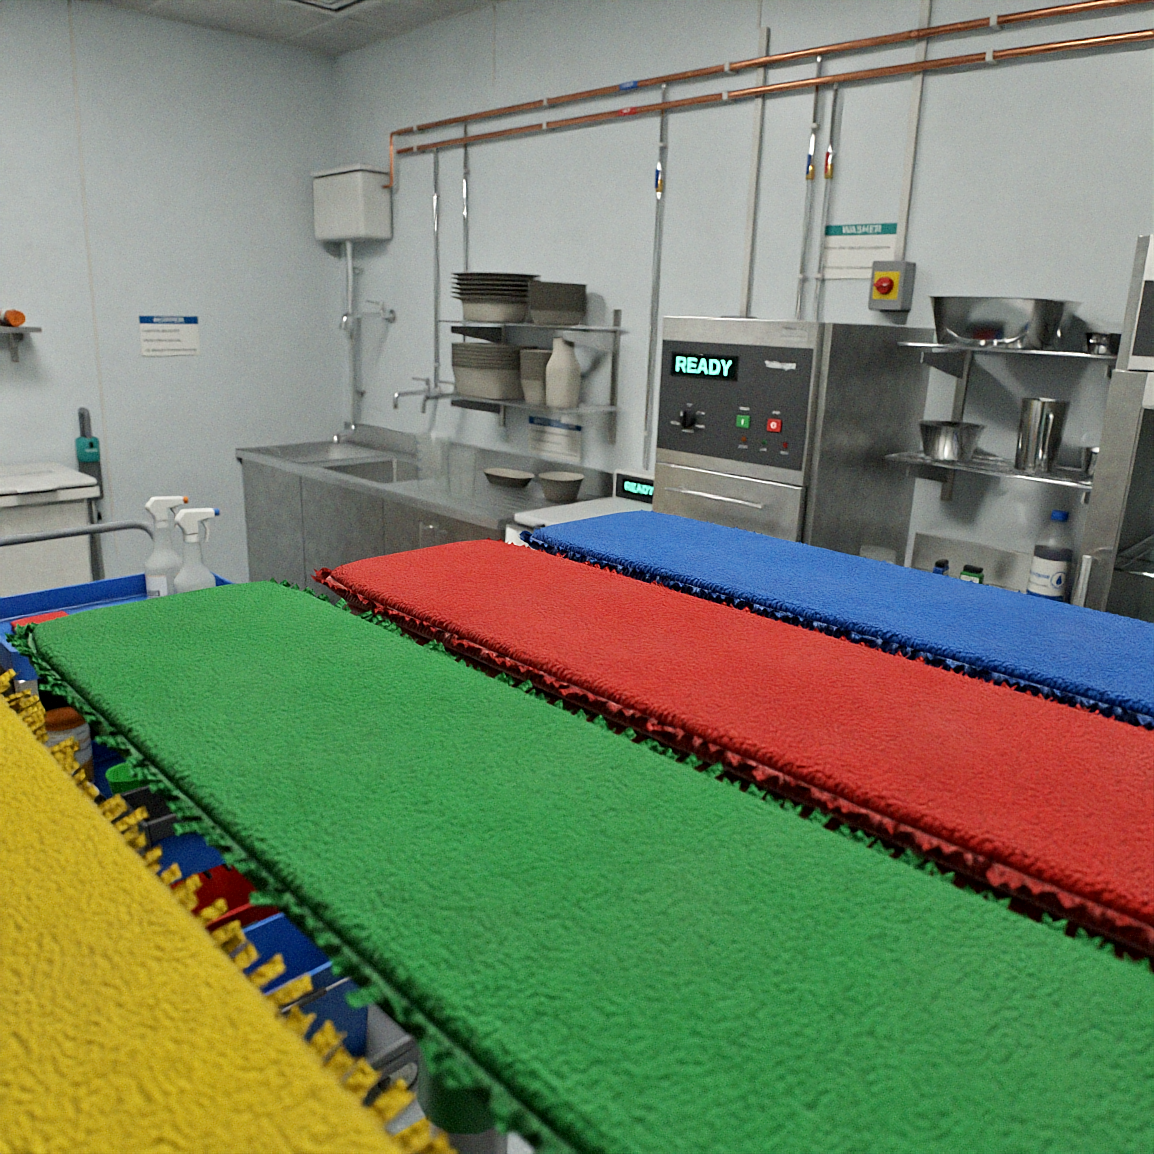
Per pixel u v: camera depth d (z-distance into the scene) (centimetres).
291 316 429.9
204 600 36.3
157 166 372.6
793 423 214.1
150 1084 13.5
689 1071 14.2
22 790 21.6
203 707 26.6
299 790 22.3
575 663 31.1
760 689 29.5
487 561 43.5
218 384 412.3
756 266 279.3
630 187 308.3
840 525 229.1
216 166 389.5
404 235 401.5
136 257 375.0
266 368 426.9
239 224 402.5
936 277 241.0
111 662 29.7
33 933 16.7
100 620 33.5
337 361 452.4
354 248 430.6
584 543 47.6
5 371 350.1
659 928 17.7
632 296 316.1
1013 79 218.4
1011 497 237.2
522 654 32.1
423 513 327.7
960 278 236.5
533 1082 14.0
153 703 26.7
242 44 385.0
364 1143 12.7
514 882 19.0
